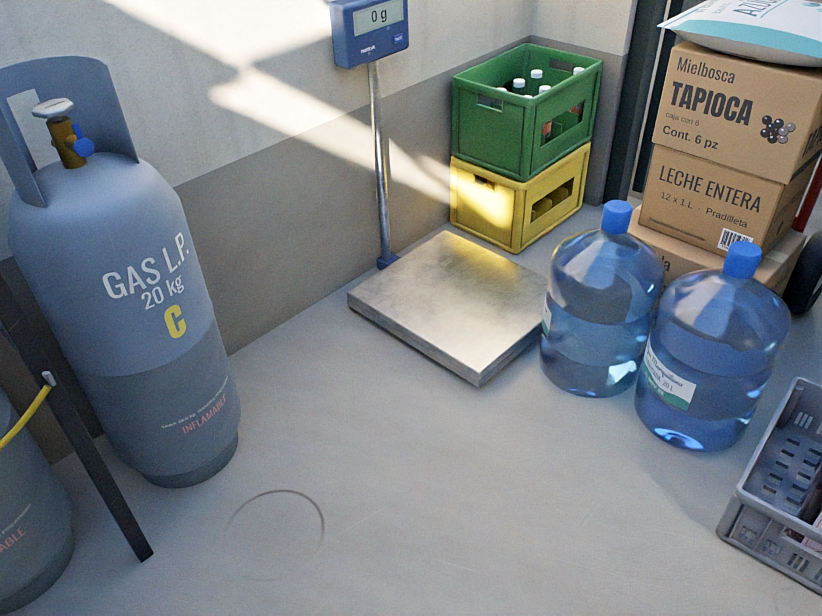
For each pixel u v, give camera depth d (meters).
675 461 1.531
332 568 1.357
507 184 2.050
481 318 1.828
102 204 1.077
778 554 1.333
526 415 1.655
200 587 1.336
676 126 1.549
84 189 1.085
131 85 1.334
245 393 1.749
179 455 1.416
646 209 1.715
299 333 1.928
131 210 1.100
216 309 1.754
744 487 1.456
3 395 1.179
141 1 1.278
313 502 1.481
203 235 1.621
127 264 1.112
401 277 1.988
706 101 1.470
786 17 1.316
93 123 1.178
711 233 1.619
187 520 1.457
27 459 1.212
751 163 1.465
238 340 1.863
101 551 1.406
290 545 1.401
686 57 1.455
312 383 1.769
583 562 1.348
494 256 2.055
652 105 2.198
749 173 1.482
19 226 1.080
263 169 1.668
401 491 1.495
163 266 1.169
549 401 1.689
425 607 1.287
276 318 1.937
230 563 1.374
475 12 1.993
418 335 1.785
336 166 1.848
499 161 2.043
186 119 1.455
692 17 1.408
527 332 1.778
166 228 1.154
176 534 1.431
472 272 1.995
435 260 2.050
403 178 2.084
